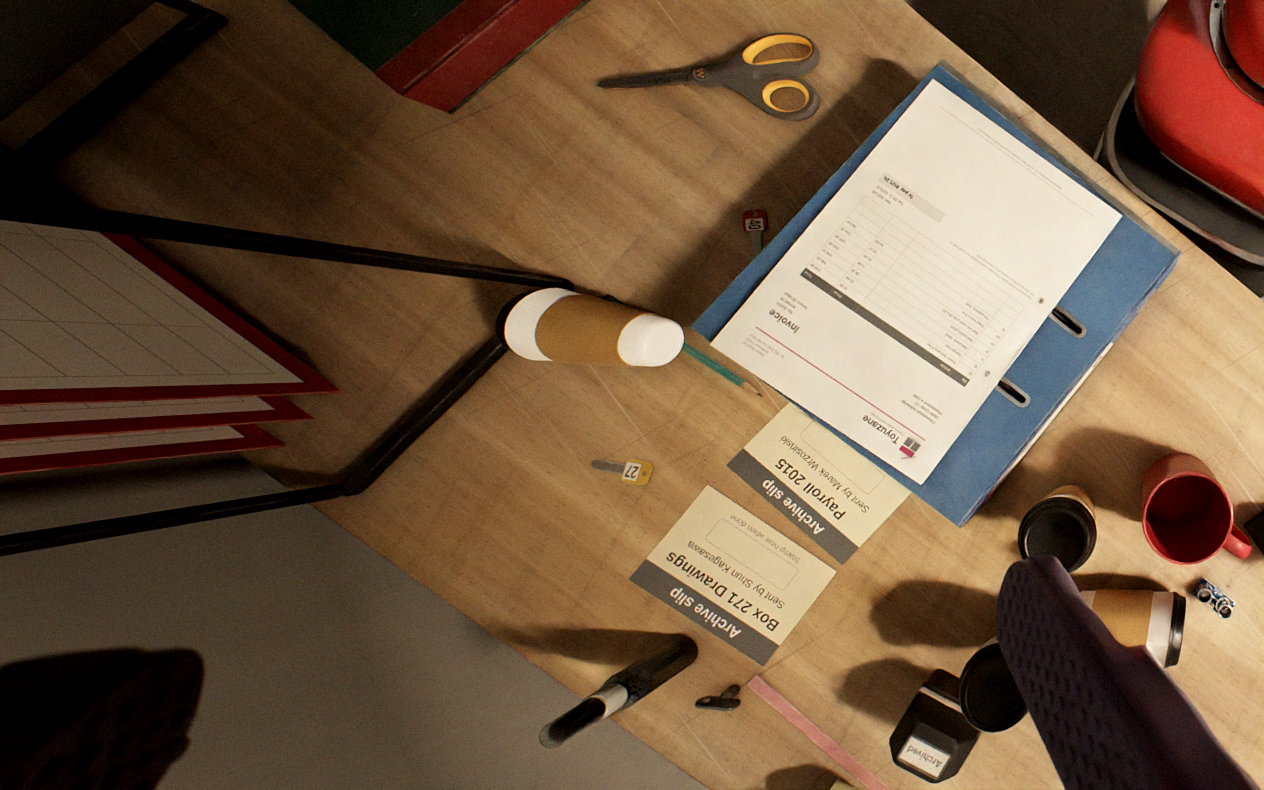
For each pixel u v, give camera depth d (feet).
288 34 1.553
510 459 1.552
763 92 1.673
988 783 1.655
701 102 1.684
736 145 1.689
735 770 1.571
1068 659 0.363
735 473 1.624
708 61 1.695
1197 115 1.635
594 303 1.471
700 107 1.683
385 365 1.528
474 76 1.572
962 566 1.689
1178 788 0.277
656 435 1.604
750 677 1.592
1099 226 1.558
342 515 1.491
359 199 1.548
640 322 1.475
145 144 1.491
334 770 1.171
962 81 1.549
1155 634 1.555
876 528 1.660
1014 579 0.441
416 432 1.506
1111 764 0.305
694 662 1.576
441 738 1.320
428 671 1.404
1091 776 0.317
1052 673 0.374
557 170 1.619
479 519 1.532
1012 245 1.522
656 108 1.666
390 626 1.427
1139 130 2.097
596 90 1.648
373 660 1.352
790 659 1.609
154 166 1.491
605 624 1.554
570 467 1.570
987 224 1.517
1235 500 1.814
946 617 1.673
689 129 1.674
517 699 1.478
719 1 1.712
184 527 1.323
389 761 1.234
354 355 1.520
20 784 0.166
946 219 1.503
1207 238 2.167
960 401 1.475
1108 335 1.554
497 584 1.527
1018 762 1.671
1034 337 1.527
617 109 1.652
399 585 1.511
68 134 1.449
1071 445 1.757
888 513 1.669
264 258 1.509
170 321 1.269
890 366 1.458
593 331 1.427
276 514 1.459
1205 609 1.776
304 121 1.544
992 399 1.501
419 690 1.363
